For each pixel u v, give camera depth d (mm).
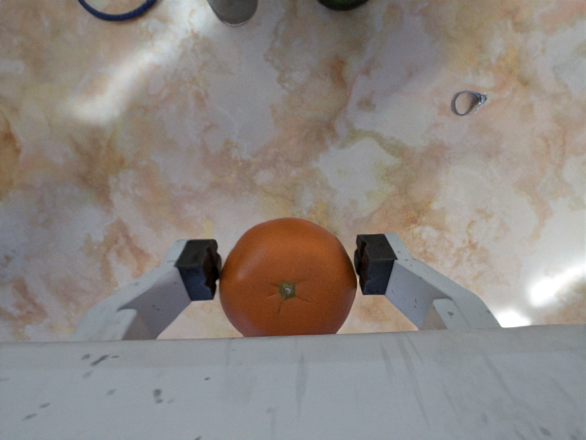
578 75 186
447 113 196
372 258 82
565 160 192
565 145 191
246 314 81
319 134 206
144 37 210
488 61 190
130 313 64
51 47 218
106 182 226
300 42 200
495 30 187
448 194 202
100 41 214
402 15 192
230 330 230
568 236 198
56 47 218
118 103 218
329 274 82
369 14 194
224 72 208
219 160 215
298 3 197
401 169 204
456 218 204
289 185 212
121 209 227
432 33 191
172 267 80
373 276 85
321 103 204
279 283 81
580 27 182
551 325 52
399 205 207
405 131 200
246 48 204
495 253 204
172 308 83
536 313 206
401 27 193
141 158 221
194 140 215
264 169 213
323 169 209
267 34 202
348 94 201
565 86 187
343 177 208
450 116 196
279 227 90
